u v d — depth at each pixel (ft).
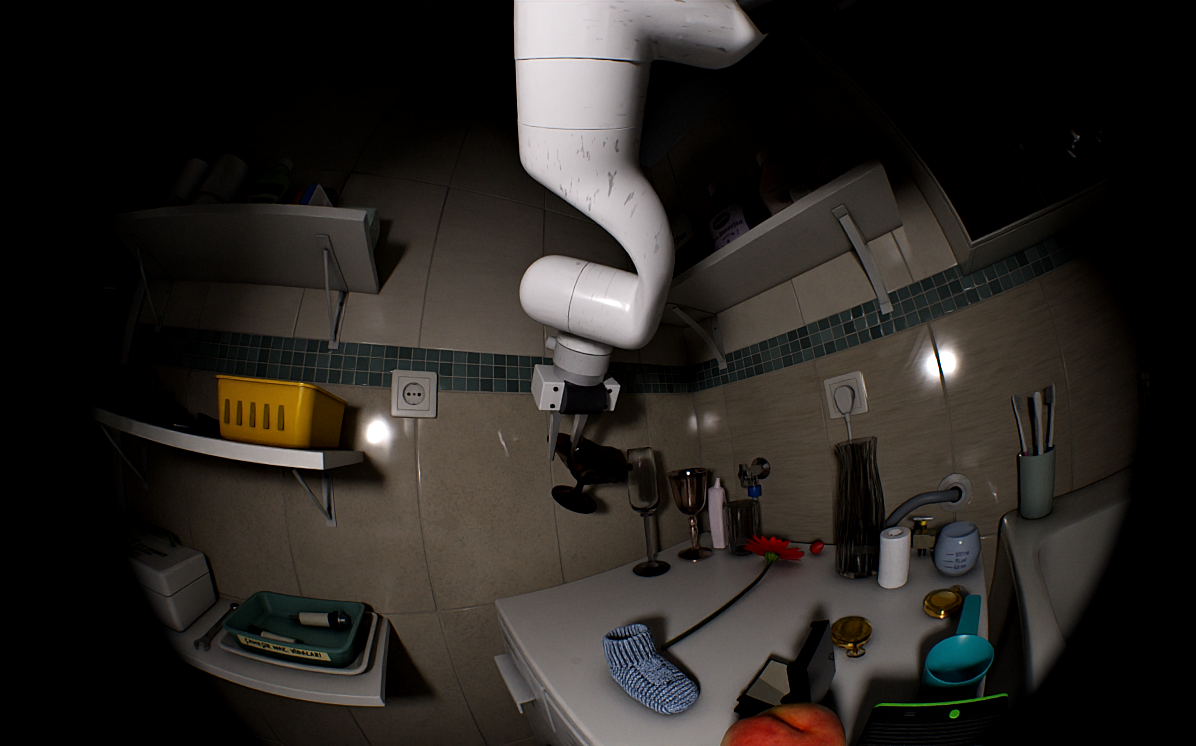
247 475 0.762
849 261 1.632
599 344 1.194
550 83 0.393
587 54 0.349
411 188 1.748
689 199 2.938
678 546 1.932
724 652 0.727
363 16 1.360
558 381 1.226
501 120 2.397
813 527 1.668
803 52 1.629
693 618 1.000
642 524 2.093
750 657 0.662
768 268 1.847
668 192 3.223
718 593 1.178
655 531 2.136
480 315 1.861
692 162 2.907
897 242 1.340
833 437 1.673
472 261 1.917
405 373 1.472
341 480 1.126
